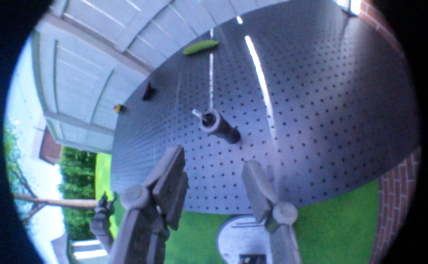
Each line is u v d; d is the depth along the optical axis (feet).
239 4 1.353
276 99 0.751
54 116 2.214
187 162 1.025
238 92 0.927
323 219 1.629
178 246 3.407
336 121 0.498
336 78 0.513
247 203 0.691
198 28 1.846
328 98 0.545
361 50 0.333
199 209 0.853
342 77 0.482
